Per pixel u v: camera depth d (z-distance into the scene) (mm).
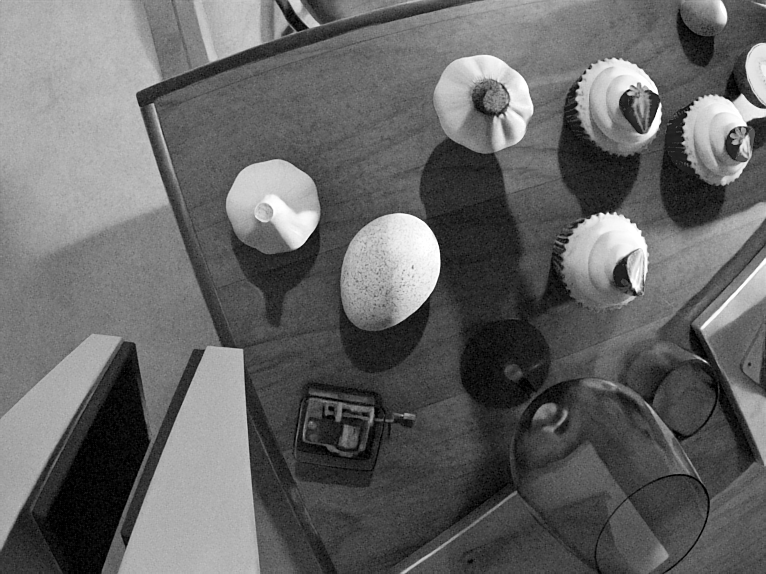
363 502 442
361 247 353
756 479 484
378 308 356
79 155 715
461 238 404
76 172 719
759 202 420
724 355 427
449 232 403
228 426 62
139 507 52
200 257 391
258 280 398
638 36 382
